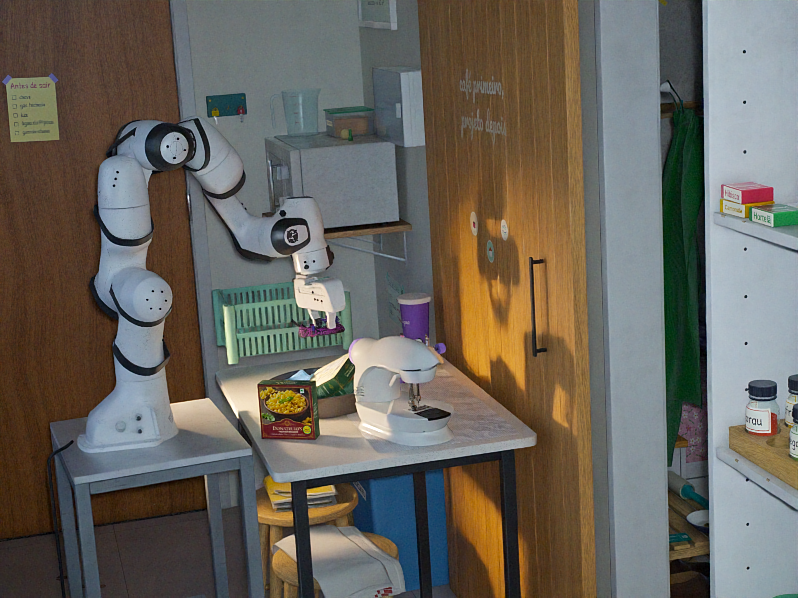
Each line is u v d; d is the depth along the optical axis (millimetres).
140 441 3223
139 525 4942
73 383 4834
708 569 3522
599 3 2897
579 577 3182
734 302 1923
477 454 3262
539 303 3230
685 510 3504
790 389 1920
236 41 4753
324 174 4390
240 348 3711
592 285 3100
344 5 4823
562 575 3289
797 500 1761
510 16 3201
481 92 3456
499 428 3304
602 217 3006
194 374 4936
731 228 1844
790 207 1785
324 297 3456
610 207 2988
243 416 3511
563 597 3300
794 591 2038
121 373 3224
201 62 4737
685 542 3315
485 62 3402
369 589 3270
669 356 3220
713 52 1845
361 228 4464
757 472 1855
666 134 5221
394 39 4431
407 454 3166
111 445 3212
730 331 1930
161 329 3218
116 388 3250
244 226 3455
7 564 4678
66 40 4613
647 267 3037
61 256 4741
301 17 4794
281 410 3304
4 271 4703
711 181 1880
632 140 2971
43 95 4626
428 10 3804
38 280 4737
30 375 4791
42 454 4853
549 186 3086
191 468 3127
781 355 1958
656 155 2992
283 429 3314
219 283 4897
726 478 1973
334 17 4822
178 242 4833
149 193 4776
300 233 3411
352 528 3567
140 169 3159
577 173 2976
